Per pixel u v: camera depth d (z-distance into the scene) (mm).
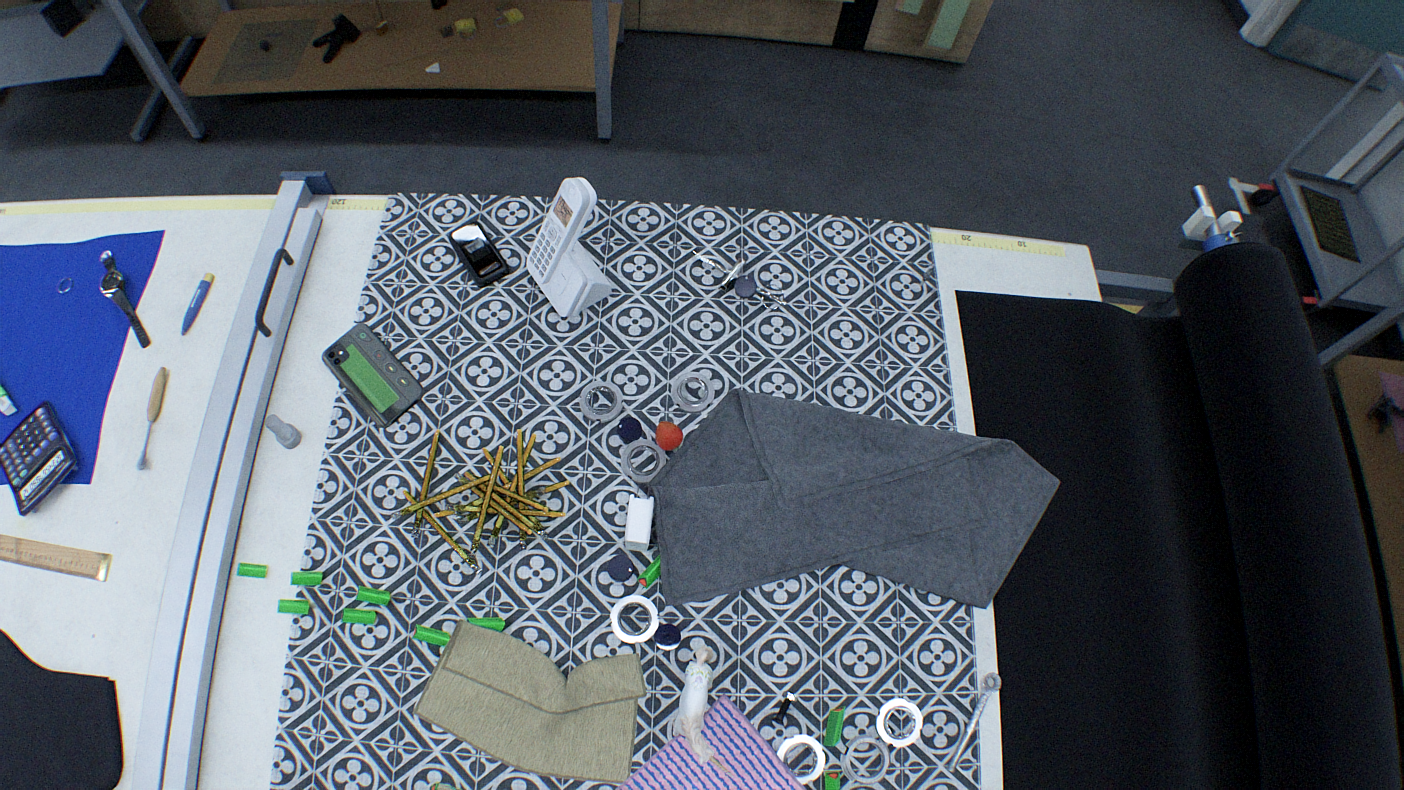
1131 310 2177
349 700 808
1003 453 984
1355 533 748
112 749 739
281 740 779
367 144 2272
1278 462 814
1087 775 812
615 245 1095
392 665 830
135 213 1083
